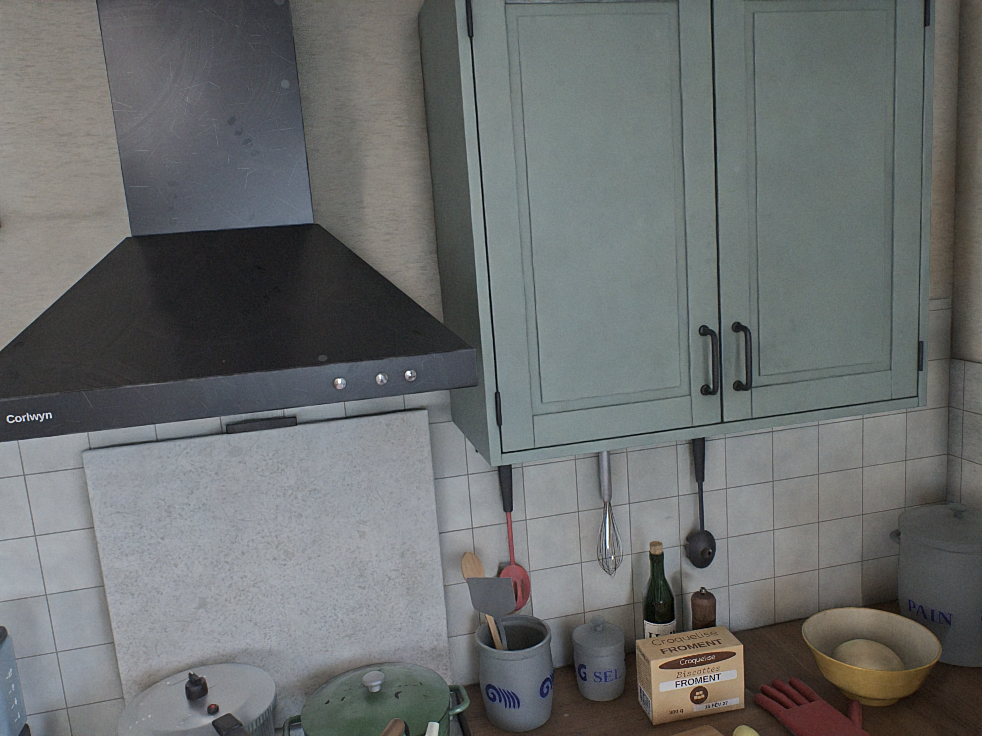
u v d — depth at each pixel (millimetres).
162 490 1360
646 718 1431
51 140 1275
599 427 1210
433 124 1330
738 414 1260
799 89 1201
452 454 1499
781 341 1260
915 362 1321
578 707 1478
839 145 1230
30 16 1242
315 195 1379
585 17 1111
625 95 1141
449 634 1554
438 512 1510
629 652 1652
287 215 1142
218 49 1088
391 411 1460
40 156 1275
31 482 1339
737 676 1425
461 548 1532
